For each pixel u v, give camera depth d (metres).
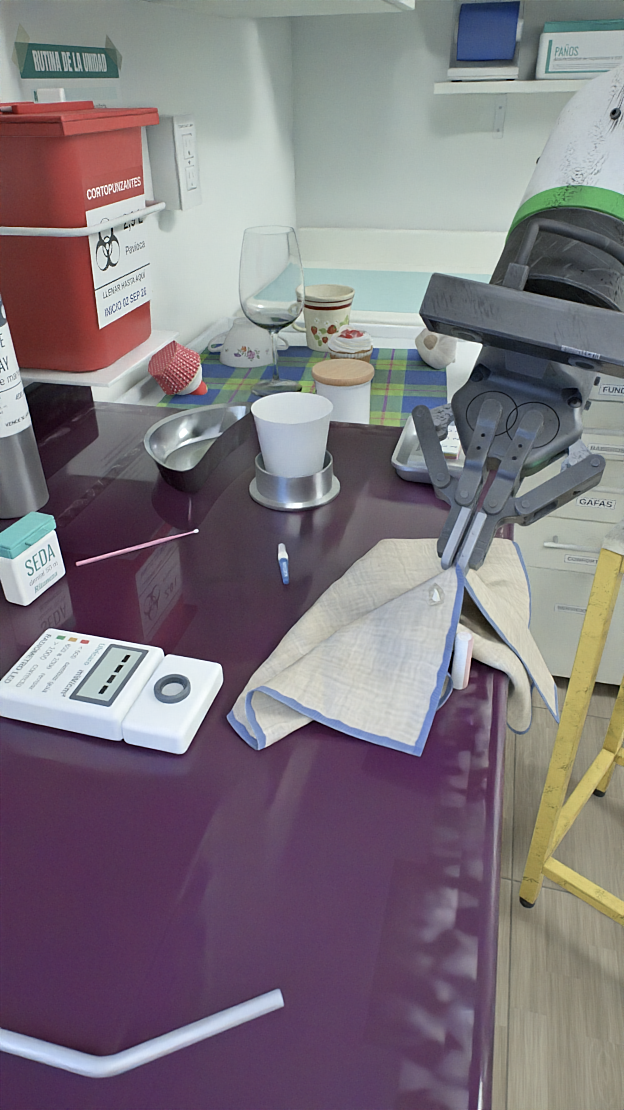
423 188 1.577
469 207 1.574
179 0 0.915
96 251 0.603
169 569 0.554
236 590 0.529
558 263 0.435
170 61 1.007
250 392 0.998
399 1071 0.271
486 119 1.481
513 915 1.246
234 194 1.294
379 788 0.379
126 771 0.392
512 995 1.138
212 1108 0.262
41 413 0.757
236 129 1.266
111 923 0.321
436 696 0.413
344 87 1.513
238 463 0.706
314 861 0.344
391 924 0.318
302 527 0.602
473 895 0.329
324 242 1.654
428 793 0.376
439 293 0.412
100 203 0.596
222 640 0.482
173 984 0.299
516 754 1.542
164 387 0.969
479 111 1.477
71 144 0.546
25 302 0.619
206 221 1.190
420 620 0.431
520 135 1.481
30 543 0.498
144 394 0.993
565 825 1.242
